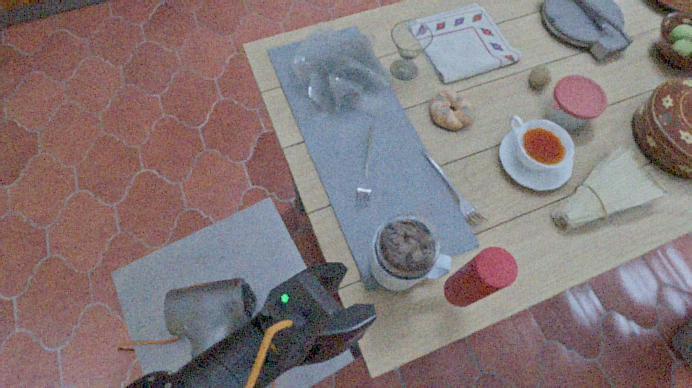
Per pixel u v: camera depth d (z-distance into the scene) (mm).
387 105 818
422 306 653
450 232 704
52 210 1598
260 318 396
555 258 692
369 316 433
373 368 612
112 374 1350
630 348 1423
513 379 1372
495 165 769
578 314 1471
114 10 2083
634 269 1548
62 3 2035
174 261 686
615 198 709
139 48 1973
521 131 733
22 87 1858
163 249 695
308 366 621
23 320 1417
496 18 940
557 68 878
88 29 2022
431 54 873
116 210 1608
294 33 904
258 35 2026
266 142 1757
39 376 1340
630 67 885
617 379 1378
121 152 1720
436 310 651
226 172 1689
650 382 1375
